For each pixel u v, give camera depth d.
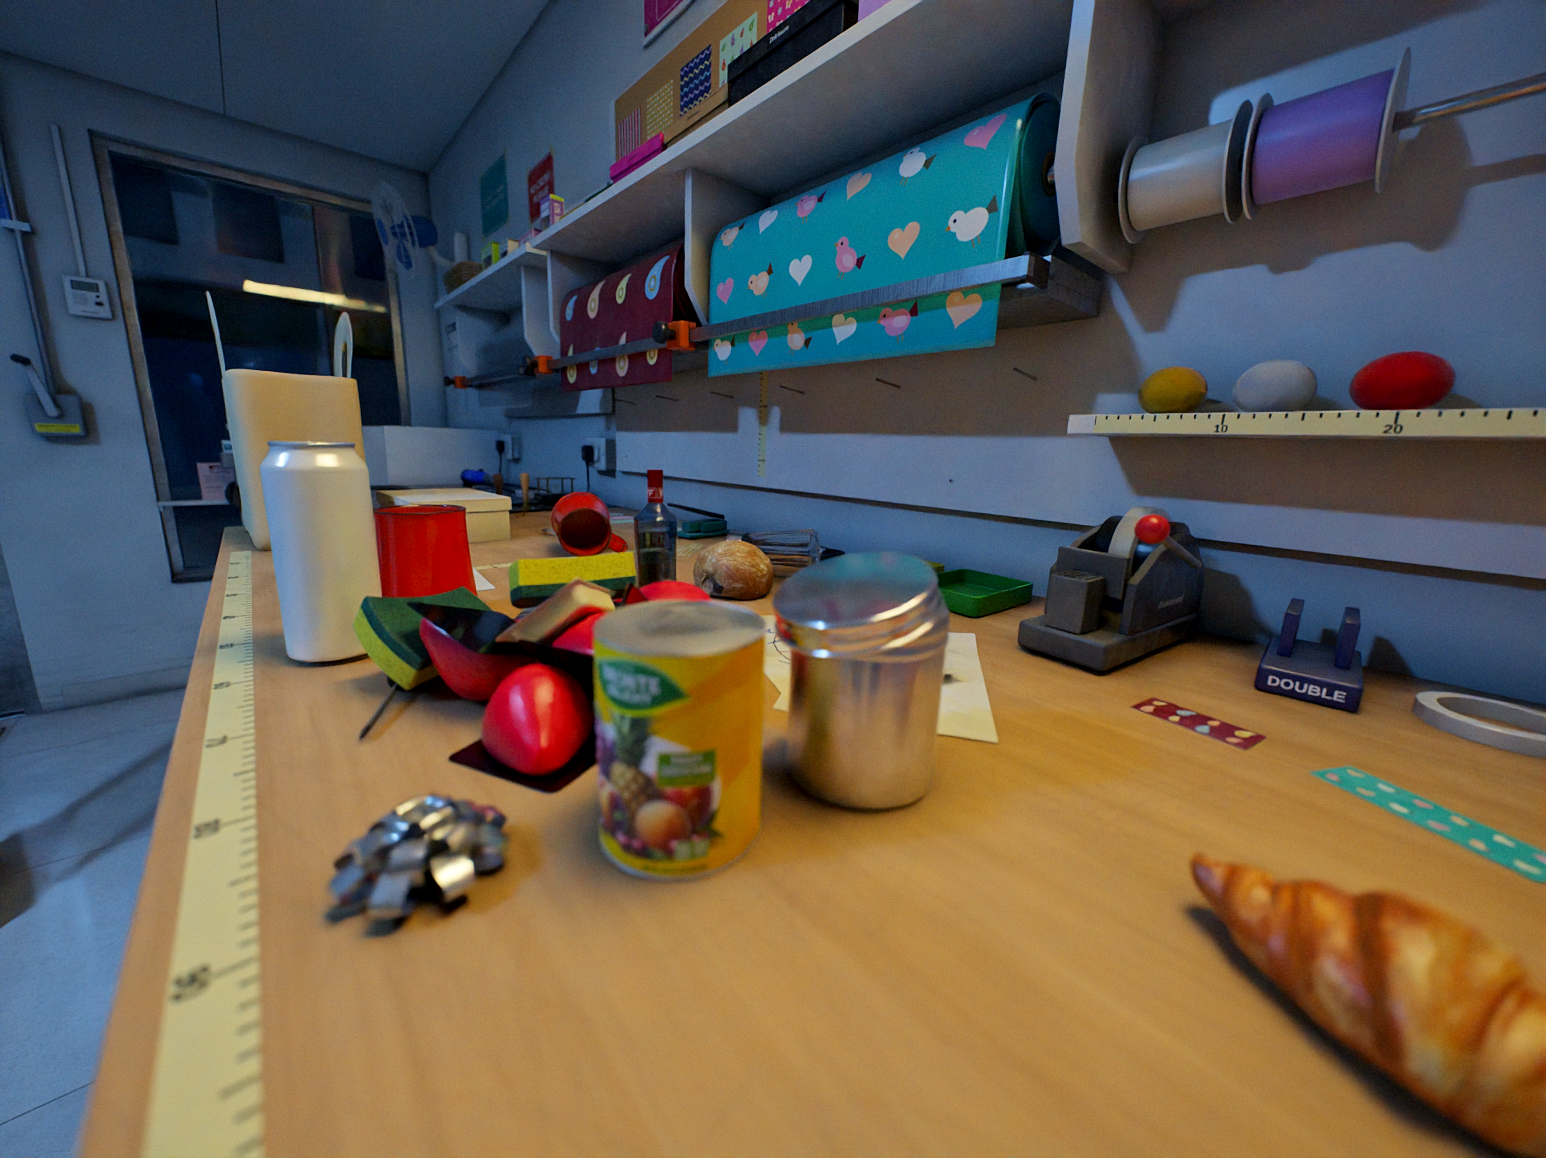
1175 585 0.535
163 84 2.019
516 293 1.727
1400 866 0.266
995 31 0.584
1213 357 0.571
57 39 1.799
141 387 2.228
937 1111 0.161
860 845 0.268
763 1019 0.185
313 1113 0.156
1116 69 0.517
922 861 0.259
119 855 1.464
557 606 0.358
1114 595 0.495
